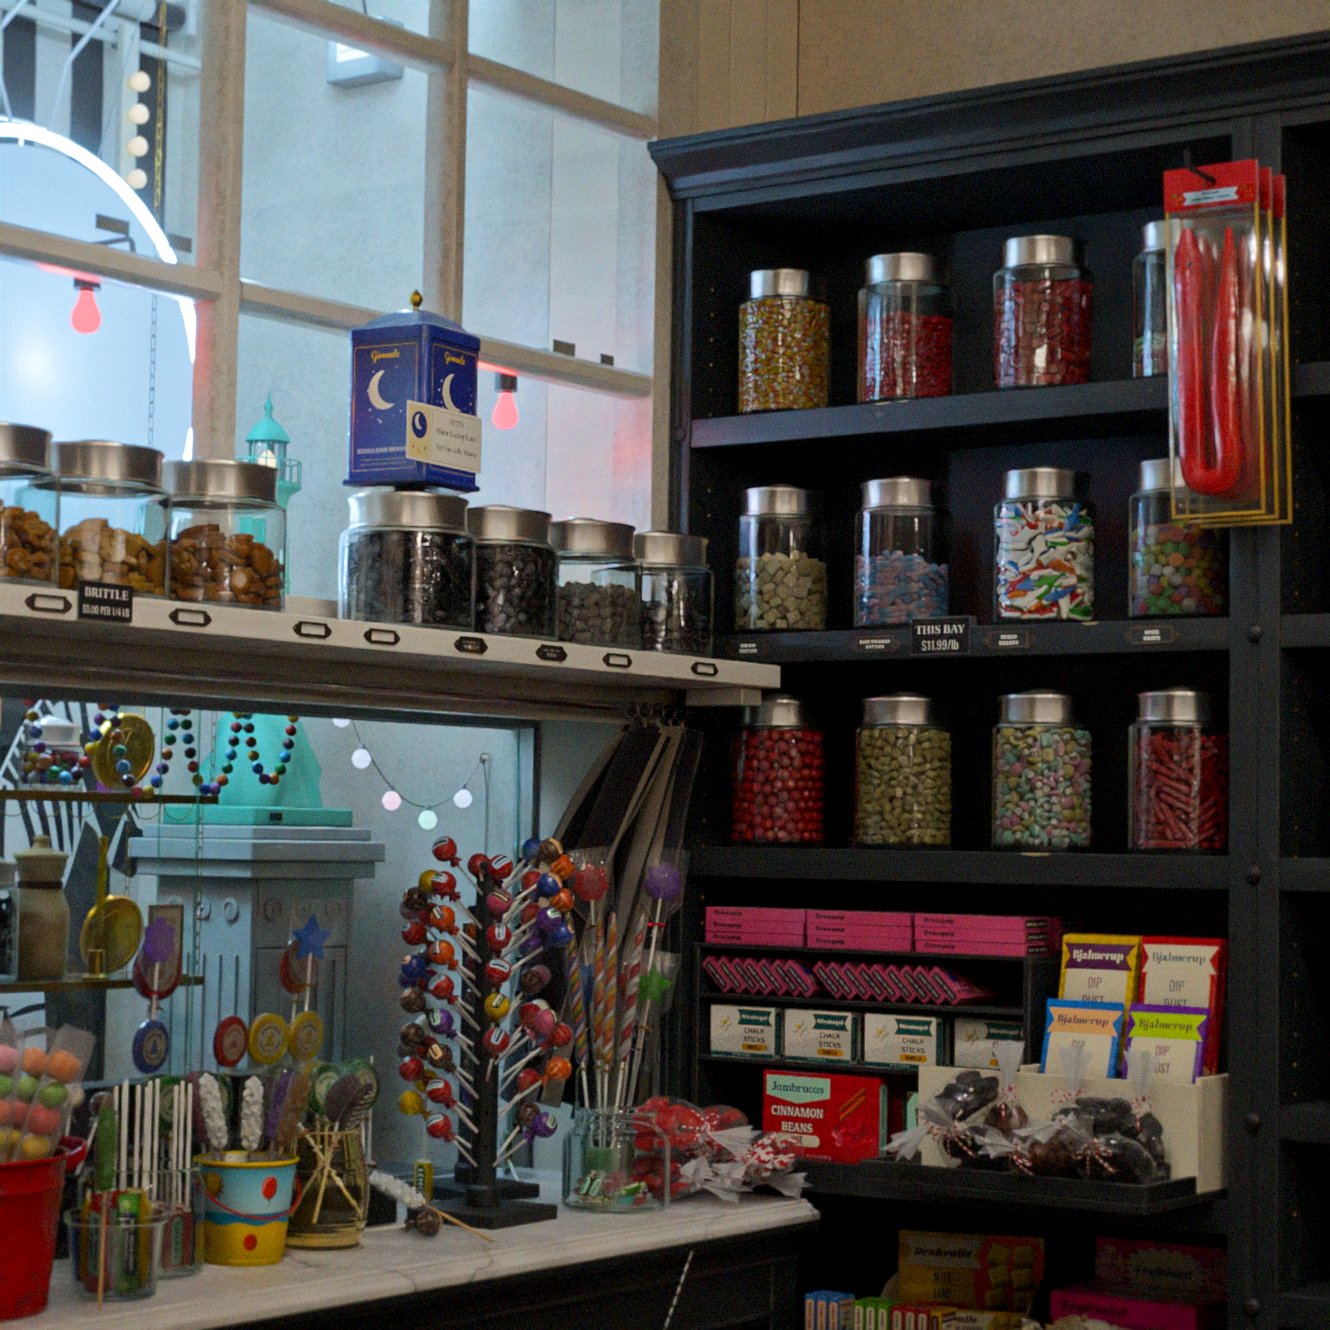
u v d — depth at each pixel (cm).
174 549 307.2
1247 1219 340.4
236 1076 342.9
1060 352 367.2
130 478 295.6
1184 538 354.8
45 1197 275.7
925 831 376.8
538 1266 328.6
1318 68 340.5
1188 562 354.1
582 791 386.5
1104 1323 353.7
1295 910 344.4
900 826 377.5
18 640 303.5
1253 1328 339.3
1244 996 342.3
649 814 386.9
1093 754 391.5
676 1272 354.9
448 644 329.8
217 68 332.7
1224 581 356.2
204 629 298.2
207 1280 299.5
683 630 373.7
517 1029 357.4
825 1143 378.6
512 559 347.1
